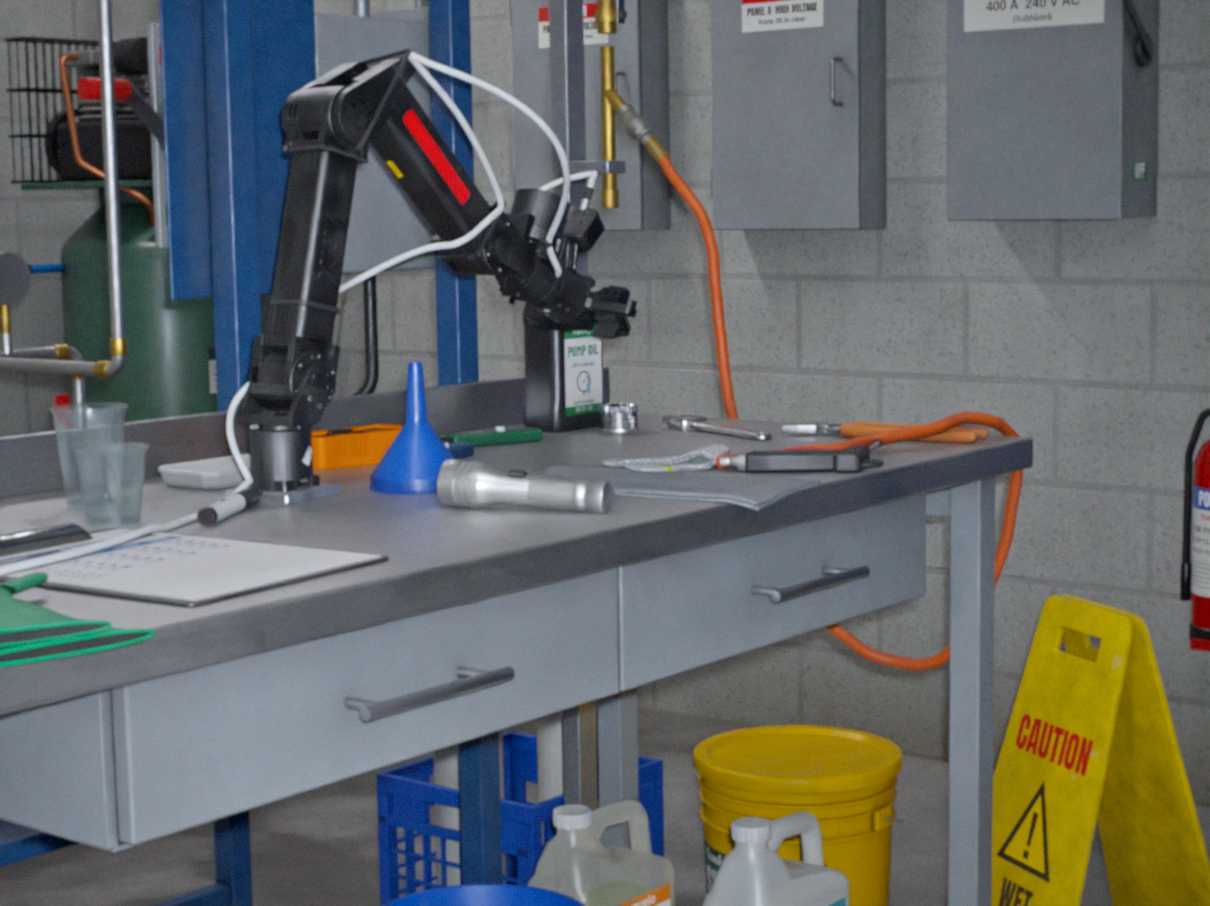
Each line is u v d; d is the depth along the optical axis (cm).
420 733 166.4
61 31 529.5
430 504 195.3
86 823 145.7
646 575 189.0
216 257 239.0
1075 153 381.7
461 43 264.9
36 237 527.6
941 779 419.8
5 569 158.4
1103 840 308.1
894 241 427.2
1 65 515.9
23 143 522.6
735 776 292.2
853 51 415.4
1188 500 381.4
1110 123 376.8
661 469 215.1
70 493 207.1
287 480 198.6
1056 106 383.1
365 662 160.9
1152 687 281.2
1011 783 294.8
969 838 245.6
